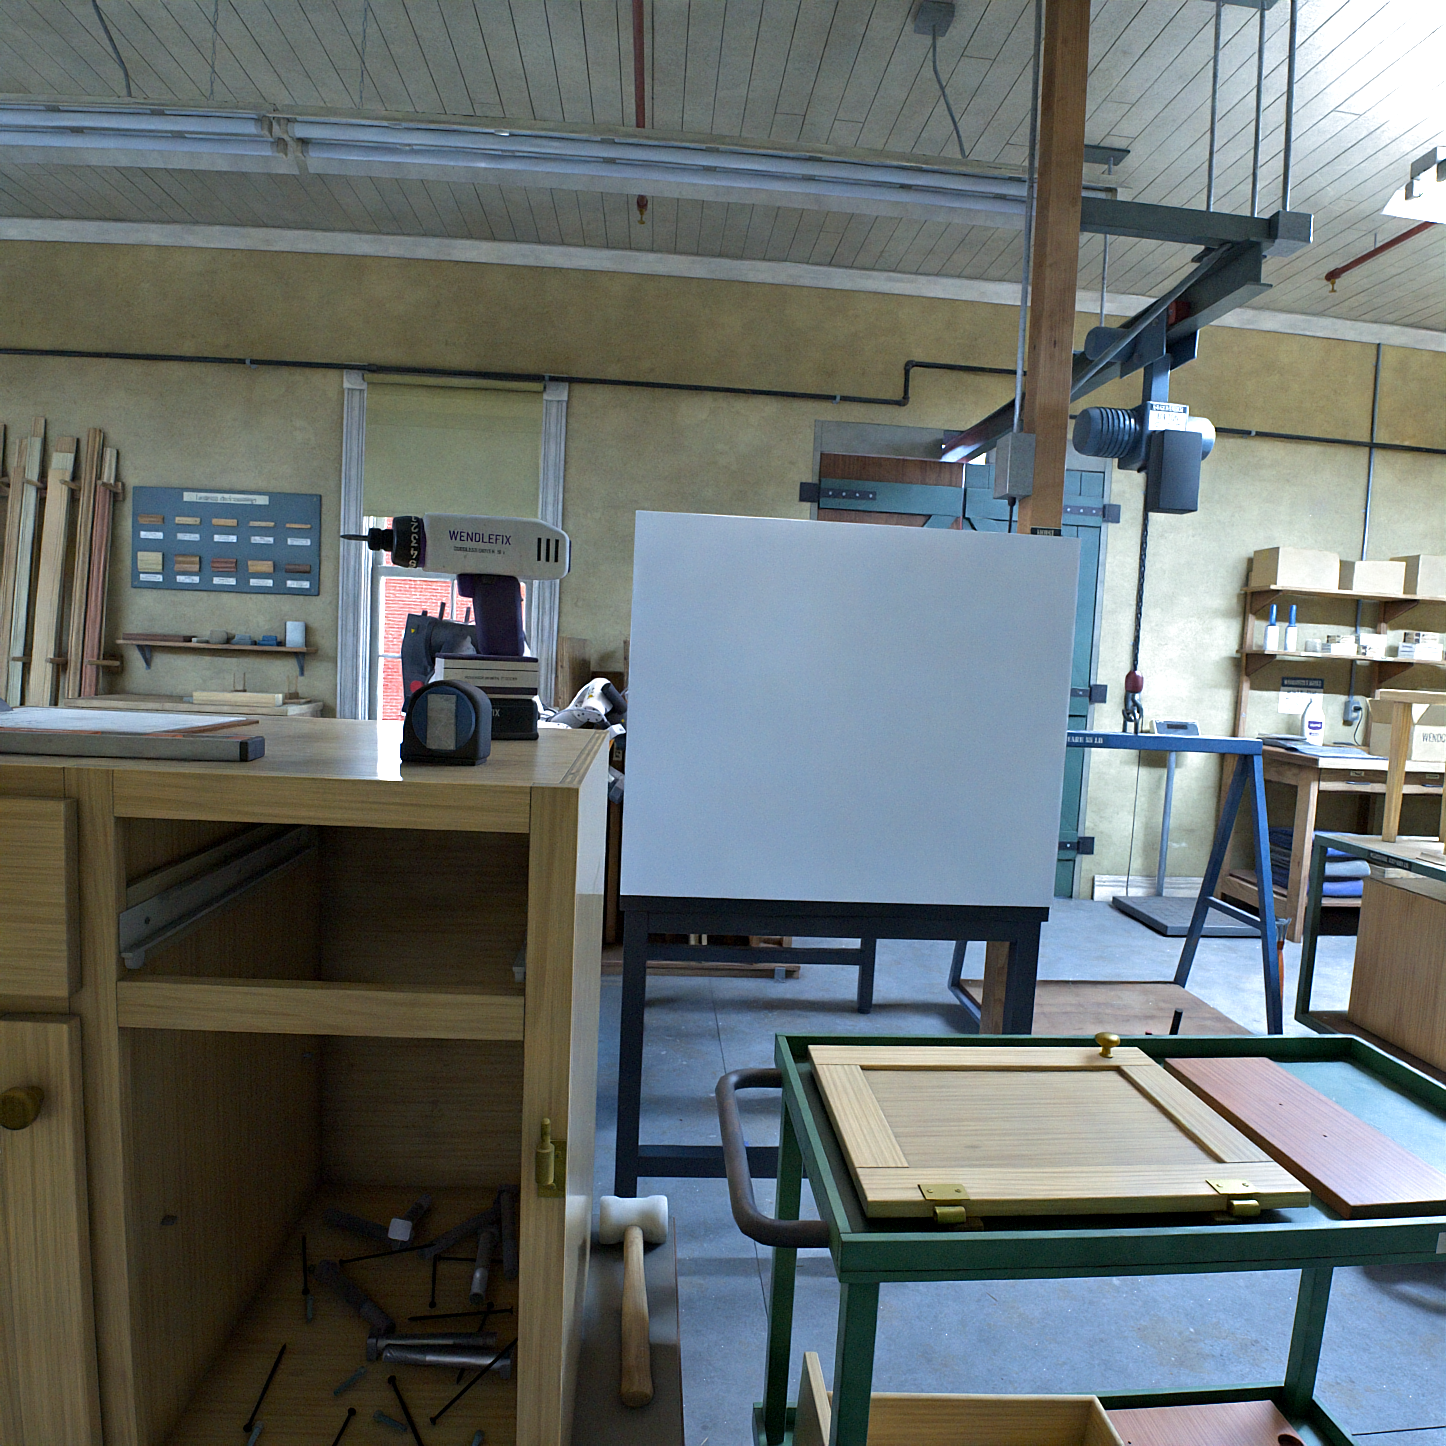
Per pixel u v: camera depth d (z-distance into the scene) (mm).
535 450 4526
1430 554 4950
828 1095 1061
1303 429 4839
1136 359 2874
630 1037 1821
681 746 1764
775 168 2604
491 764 827
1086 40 2307
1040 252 2381
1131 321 2999
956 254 4317
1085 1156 959
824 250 4358
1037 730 1806
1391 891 2592
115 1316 728
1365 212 3625
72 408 4387
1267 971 2855
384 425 4465
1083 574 4821
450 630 2193
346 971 1212
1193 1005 3133
